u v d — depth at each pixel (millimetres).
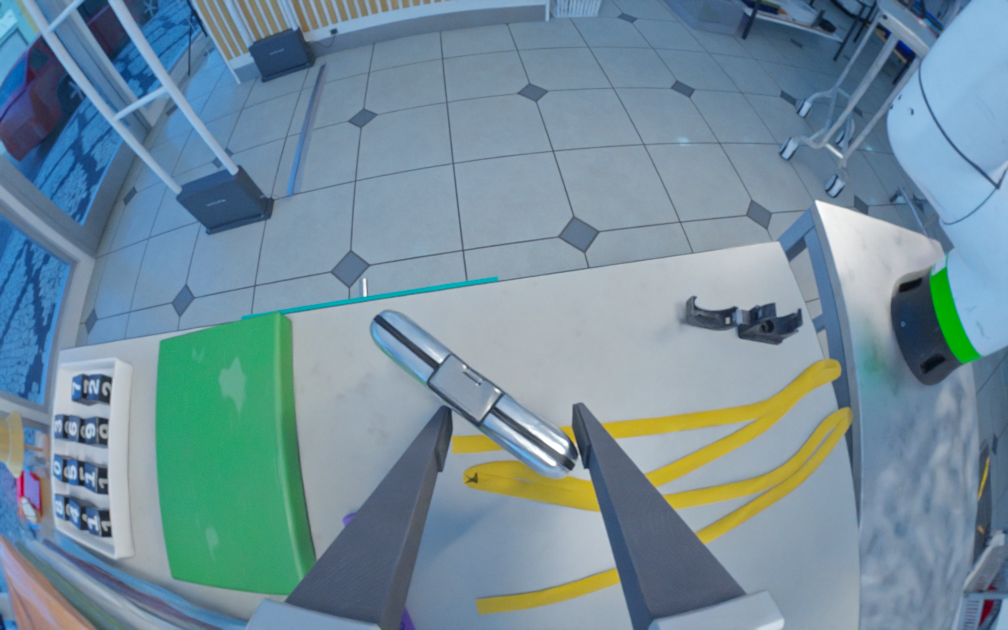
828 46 2069
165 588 150
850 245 340
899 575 171
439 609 164
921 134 177
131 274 1263
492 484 194
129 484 183
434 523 187
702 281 244
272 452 184
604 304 239
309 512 187
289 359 222
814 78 1777
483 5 1756
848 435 271
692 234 1246
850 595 135
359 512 93
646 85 1610
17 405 658
